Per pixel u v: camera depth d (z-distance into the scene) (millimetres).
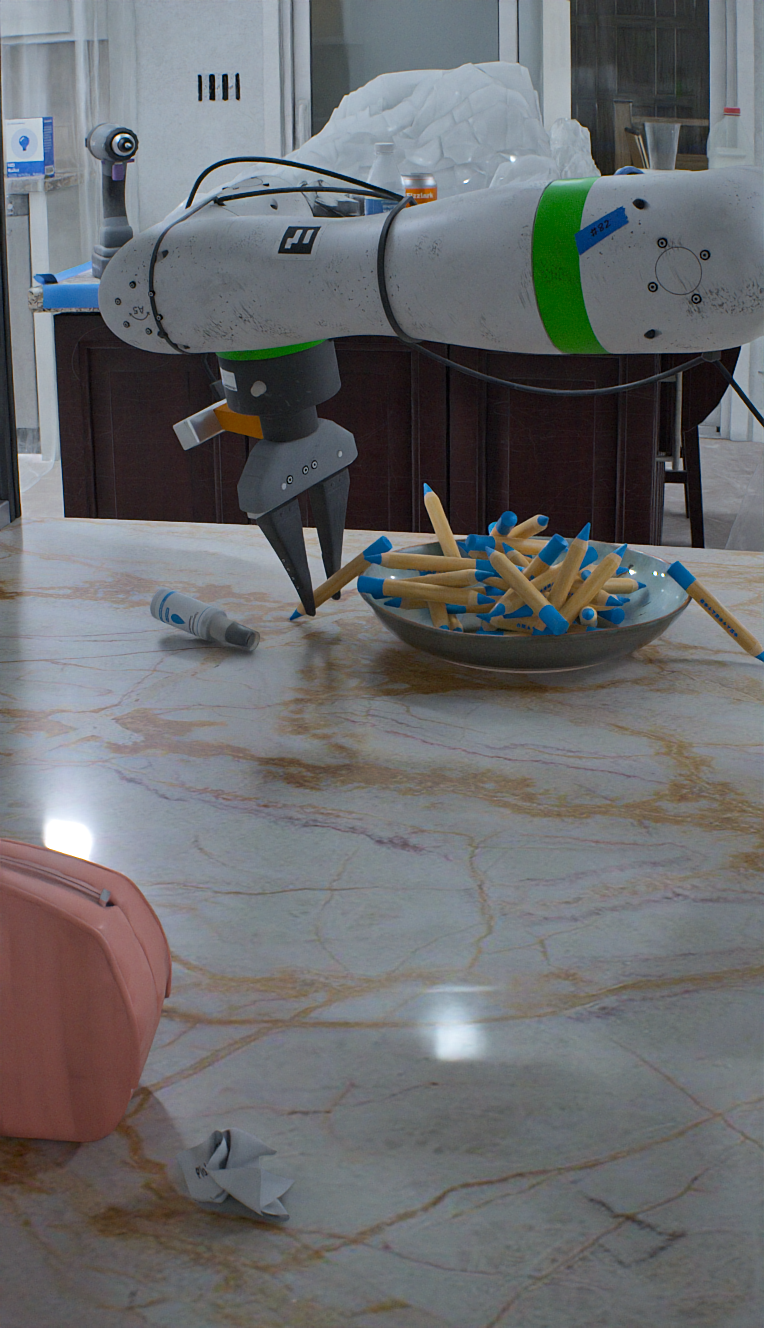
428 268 1160
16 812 1198
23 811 1200
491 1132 837
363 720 1357
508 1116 850
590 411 2574
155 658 1496
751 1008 941
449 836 1159
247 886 1093
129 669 1471
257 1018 942
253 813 1196
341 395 2632
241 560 1772
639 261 1082
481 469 2634
